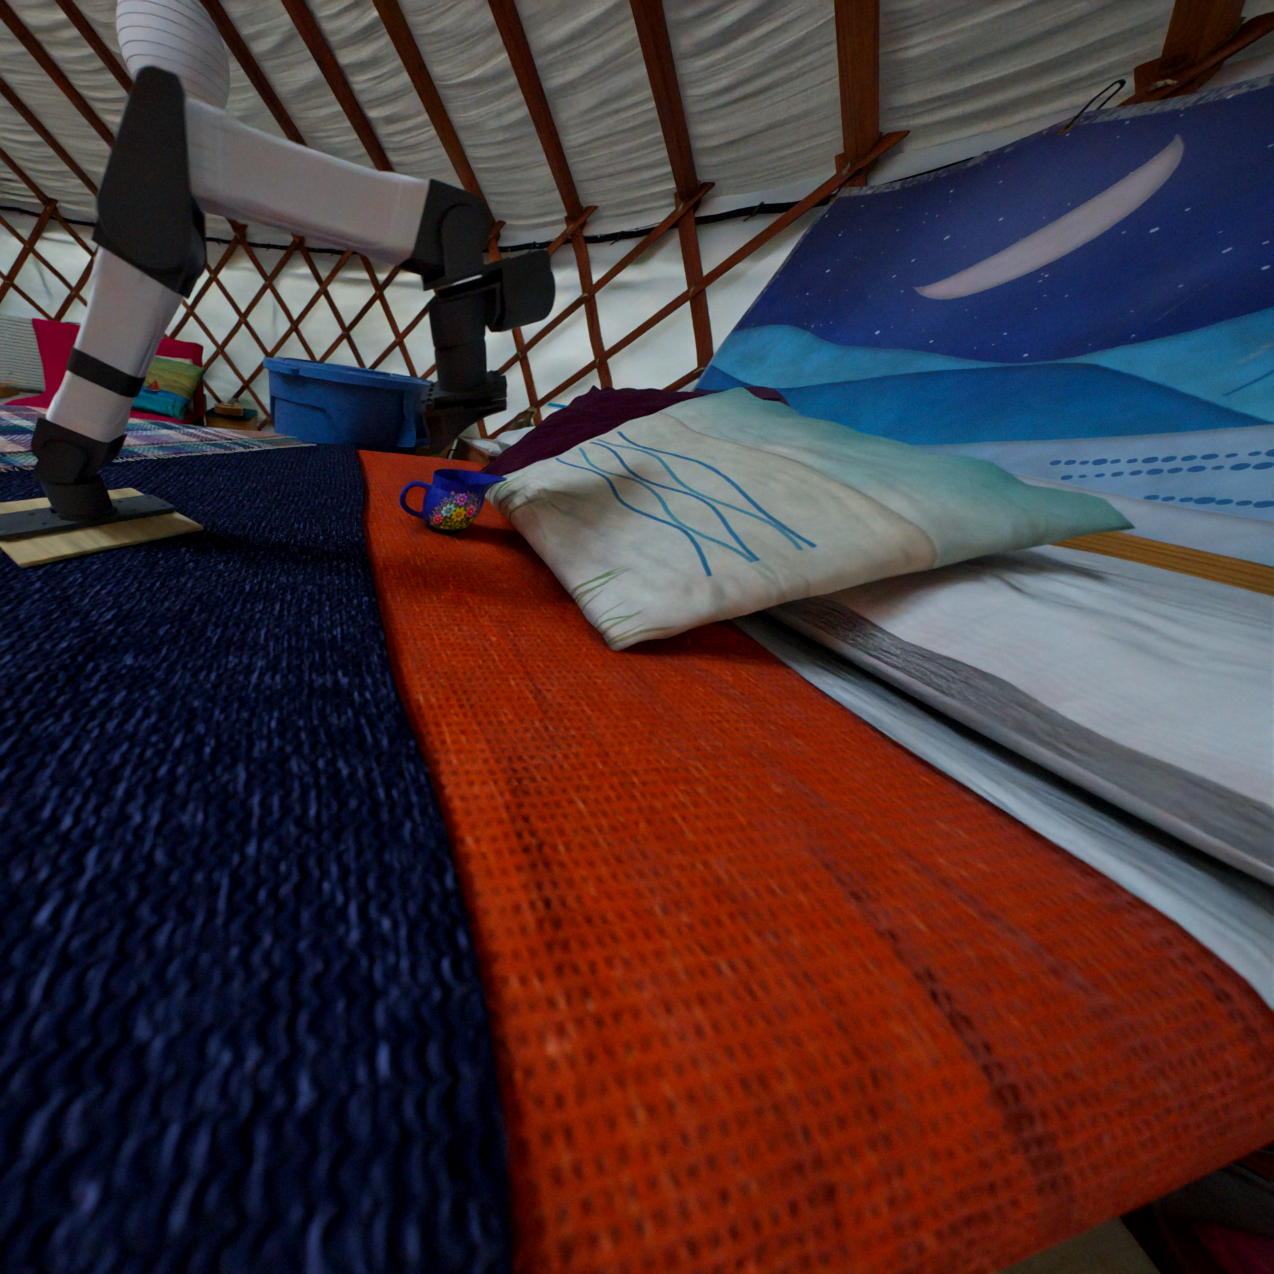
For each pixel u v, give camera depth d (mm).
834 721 376
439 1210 124
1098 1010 205
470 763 278
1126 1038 200
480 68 1104
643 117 1047
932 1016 191
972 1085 177
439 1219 123
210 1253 115
